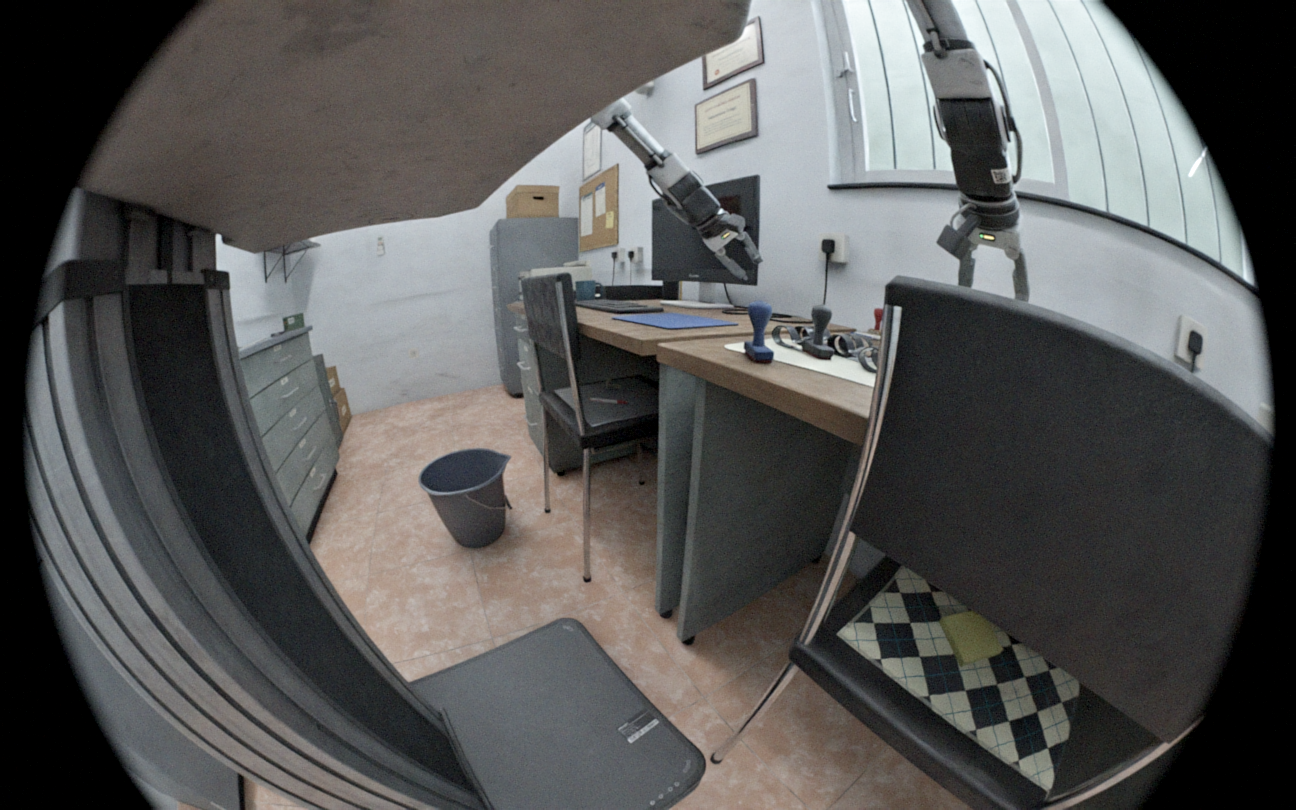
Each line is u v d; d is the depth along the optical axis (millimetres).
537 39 64
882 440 208
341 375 2161
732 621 883
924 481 185
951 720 196
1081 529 89
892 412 196
